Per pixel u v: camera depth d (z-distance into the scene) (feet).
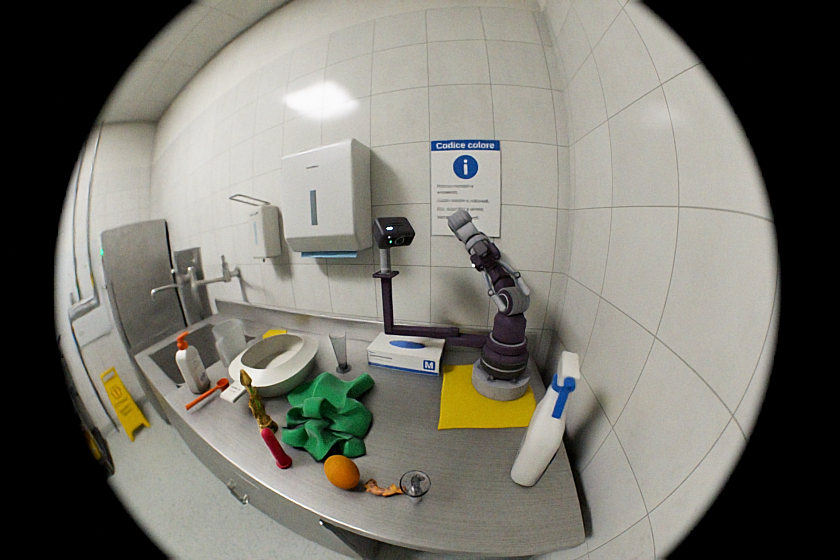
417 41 1.654
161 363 2.100
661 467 0.444
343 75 1.938
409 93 1.900
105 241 1.723
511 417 1.574
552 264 2.114
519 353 1.726
